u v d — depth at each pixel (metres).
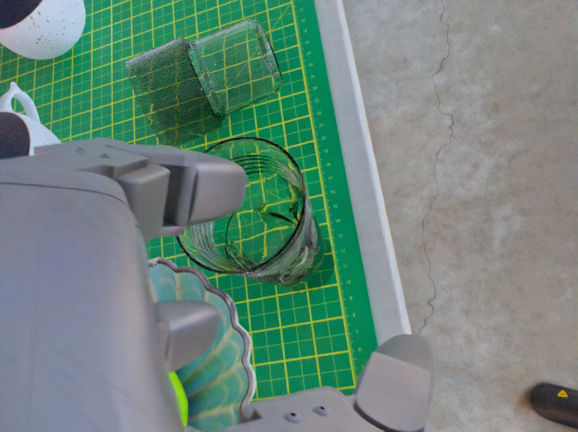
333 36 0.461
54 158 0.113
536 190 1.186
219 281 0.419
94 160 0.120
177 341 0.174
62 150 0.123
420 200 1.265
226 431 0.080
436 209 1.246
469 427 1.083
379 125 1.361
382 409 0.095
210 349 0.384
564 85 1.240
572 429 1.025
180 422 0.063
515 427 1.057
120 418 0.054
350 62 0.448
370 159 0.415
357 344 0.369
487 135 1.262
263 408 0.088
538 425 1.045
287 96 0.453
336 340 0.375
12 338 0.055
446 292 1.180
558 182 1.177
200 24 0.512
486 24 1.353
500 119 1.264
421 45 1.394
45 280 0.063
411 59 1.391
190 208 0.160
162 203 0.140
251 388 0.340
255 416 0.087
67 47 0.532
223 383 0.370
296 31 0.472
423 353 0.124
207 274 0.424
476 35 1.352
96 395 0.055
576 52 1.255
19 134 0.491
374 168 0.422
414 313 1.188
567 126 1.208
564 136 1.204
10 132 0.486
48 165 0.106
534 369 1.078
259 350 0.391
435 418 1.108
